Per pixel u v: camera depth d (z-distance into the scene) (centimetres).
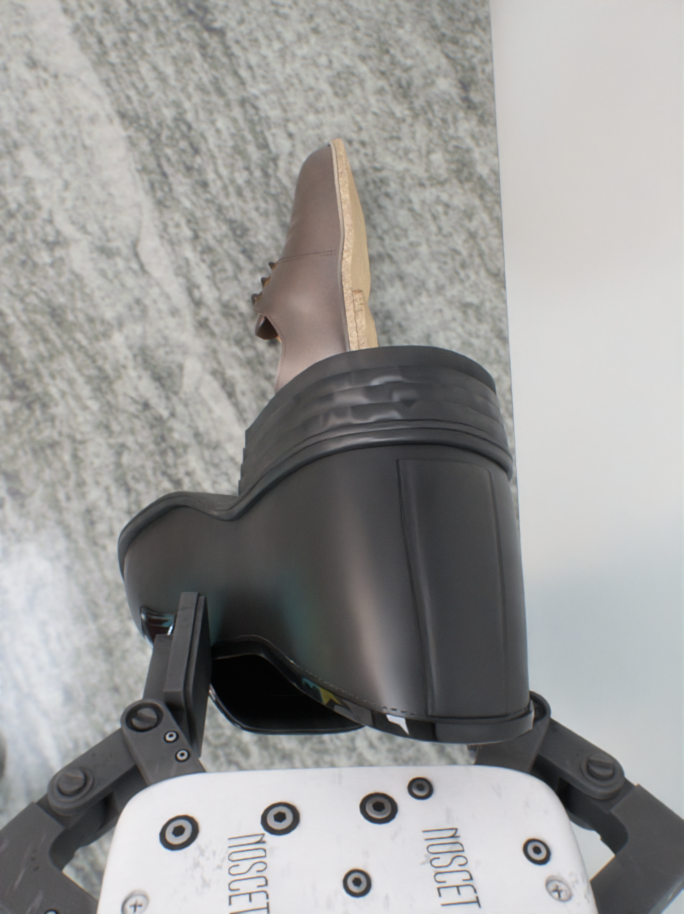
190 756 18.8
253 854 15.8
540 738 19.5
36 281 54.7
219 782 17.5
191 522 27.2
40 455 52.6
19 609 50.6
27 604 50.8
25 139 56.4
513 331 60.4
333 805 16.9
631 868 17.5
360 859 15.7
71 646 50.8
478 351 60.6
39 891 16.8
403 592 17.1
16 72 57.2
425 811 16.8
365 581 17.3
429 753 54.2
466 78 64.9
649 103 43.3
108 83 58.5
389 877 15.4
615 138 46.7
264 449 21.6
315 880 15.3
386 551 17.4
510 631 17.7
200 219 58.0
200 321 56.6
